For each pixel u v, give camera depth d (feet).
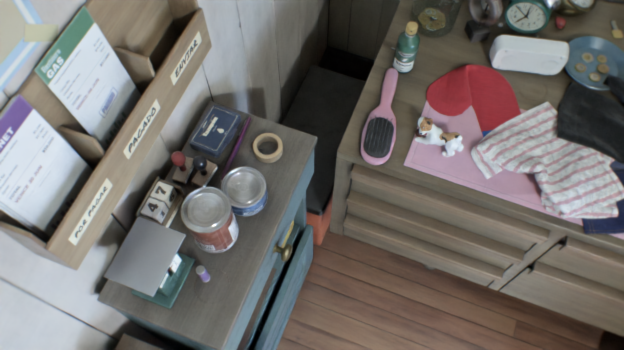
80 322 2.908
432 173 3.413
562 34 3.940
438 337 5.350
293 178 3.166
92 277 2.864
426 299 5.515
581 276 3.774
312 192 4.936
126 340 3.316
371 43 6.144
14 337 2.376
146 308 2.818
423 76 3.751
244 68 4.012
